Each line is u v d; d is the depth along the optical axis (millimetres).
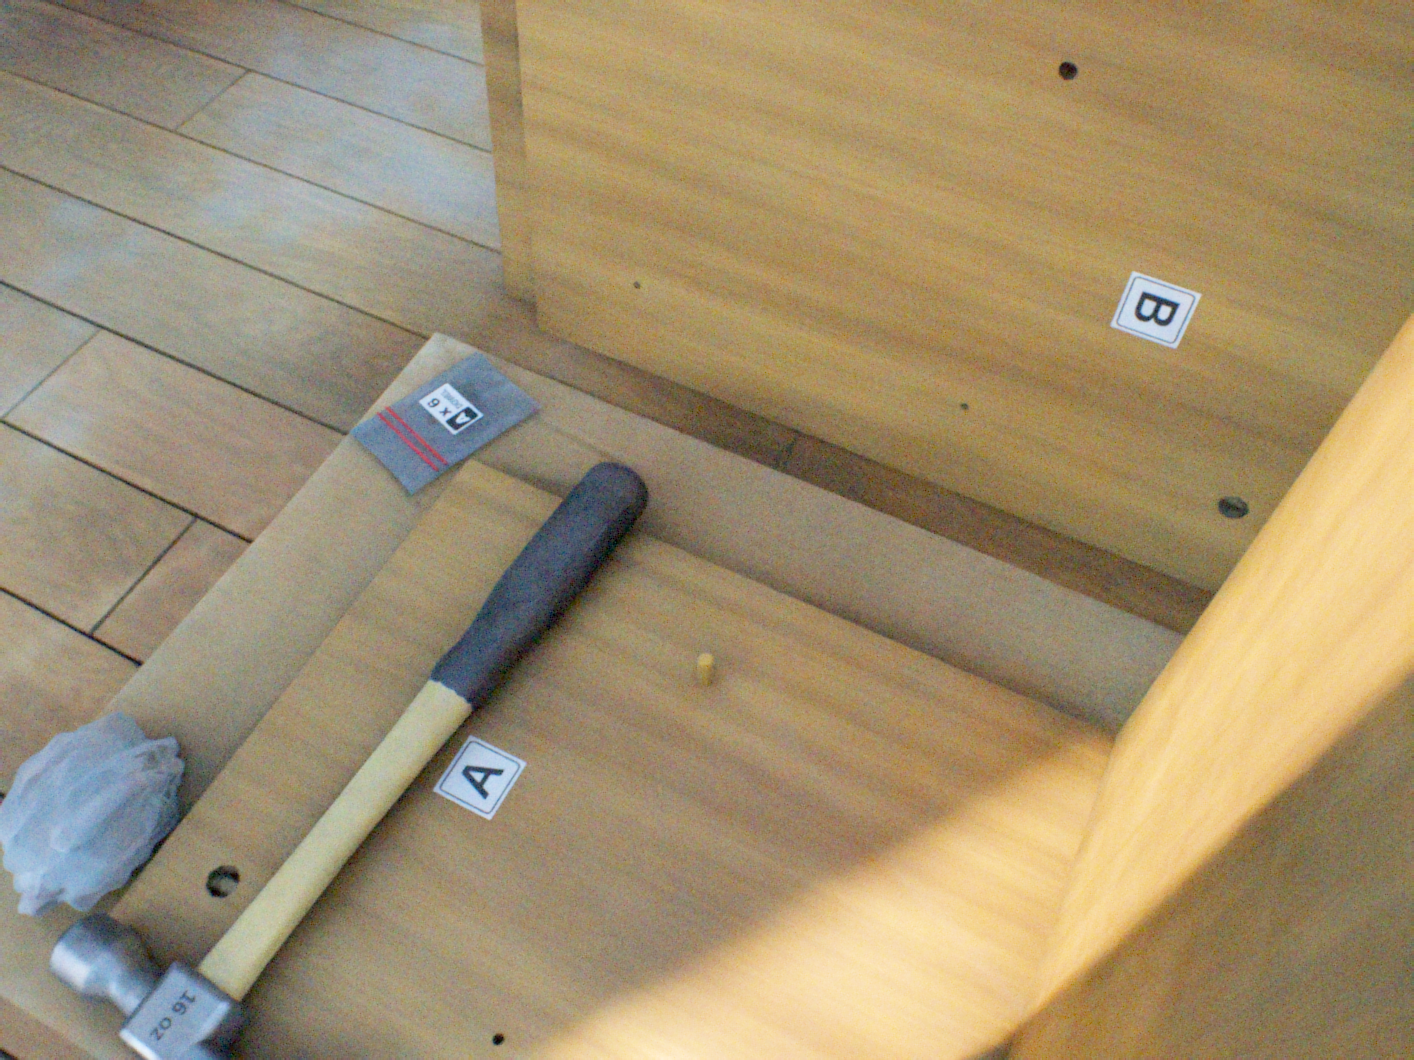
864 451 639
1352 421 325
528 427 646
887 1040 453
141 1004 429
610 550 566
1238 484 543
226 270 719
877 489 633
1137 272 493
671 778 513
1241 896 243
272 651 563
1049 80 454
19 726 542
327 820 476
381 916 476
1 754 534
